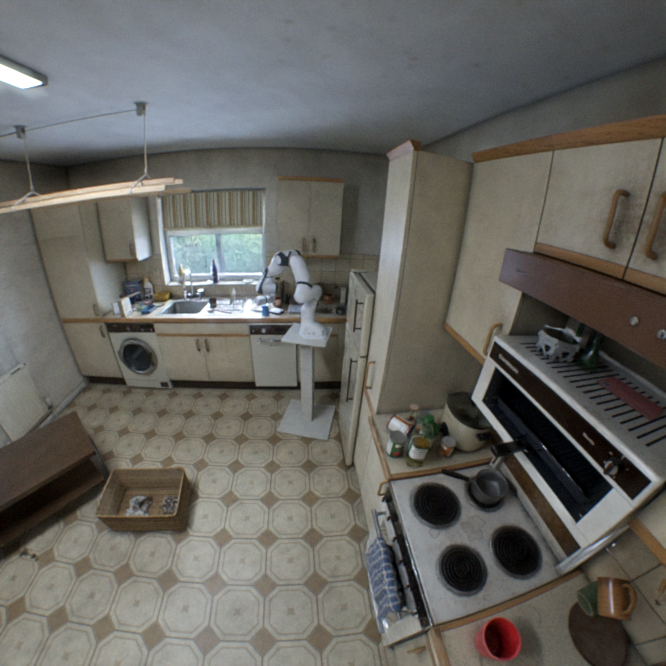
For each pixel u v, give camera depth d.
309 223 2.367
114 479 1.451
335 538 1.494
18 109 0.711
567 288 0.448
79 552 1.074
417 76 0.829
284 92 1.063
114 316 2.229
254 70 0.831
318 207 2.312
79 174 2.009
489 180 0.801
